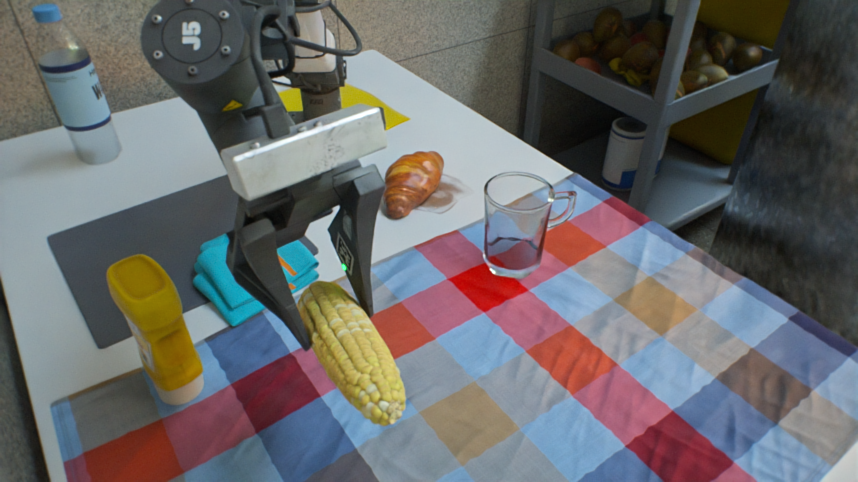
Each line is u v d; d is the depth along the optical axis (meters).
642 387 0.610
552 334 0.662
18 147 0.953
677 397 0.601
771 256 1.442
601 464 0.543
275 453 0.547
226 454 0.546
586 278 0.733
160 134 0.991
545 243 0.785
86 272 0.725
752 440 0.564
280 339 0.652
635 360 0.636
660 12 1.940
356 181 0.401
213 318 0.676
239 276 0.451
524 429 0.570
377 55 1.256
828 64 1.238
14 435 0.551
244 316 0.669
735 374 0.624
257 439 0.558
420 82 1.158
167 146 0.962
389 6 1.463
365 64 1.220
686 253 0.770
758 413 0.588
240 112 0.412
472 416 0.580
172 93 1.267
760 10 1.722
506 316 0.683
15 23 1.051
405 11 1.496
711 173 1.986
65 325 0.665
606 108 2.194
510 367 0.627
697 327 0.674
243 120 0.411
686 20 1.321
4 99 1.098
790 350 0.650
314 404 0.589
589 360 0.635
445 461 0.544
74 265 0.735
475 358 0.636
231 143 0.412
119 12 1.135
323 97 0.958
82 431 0.562
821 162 1.257
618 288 0.721
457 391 0.603
